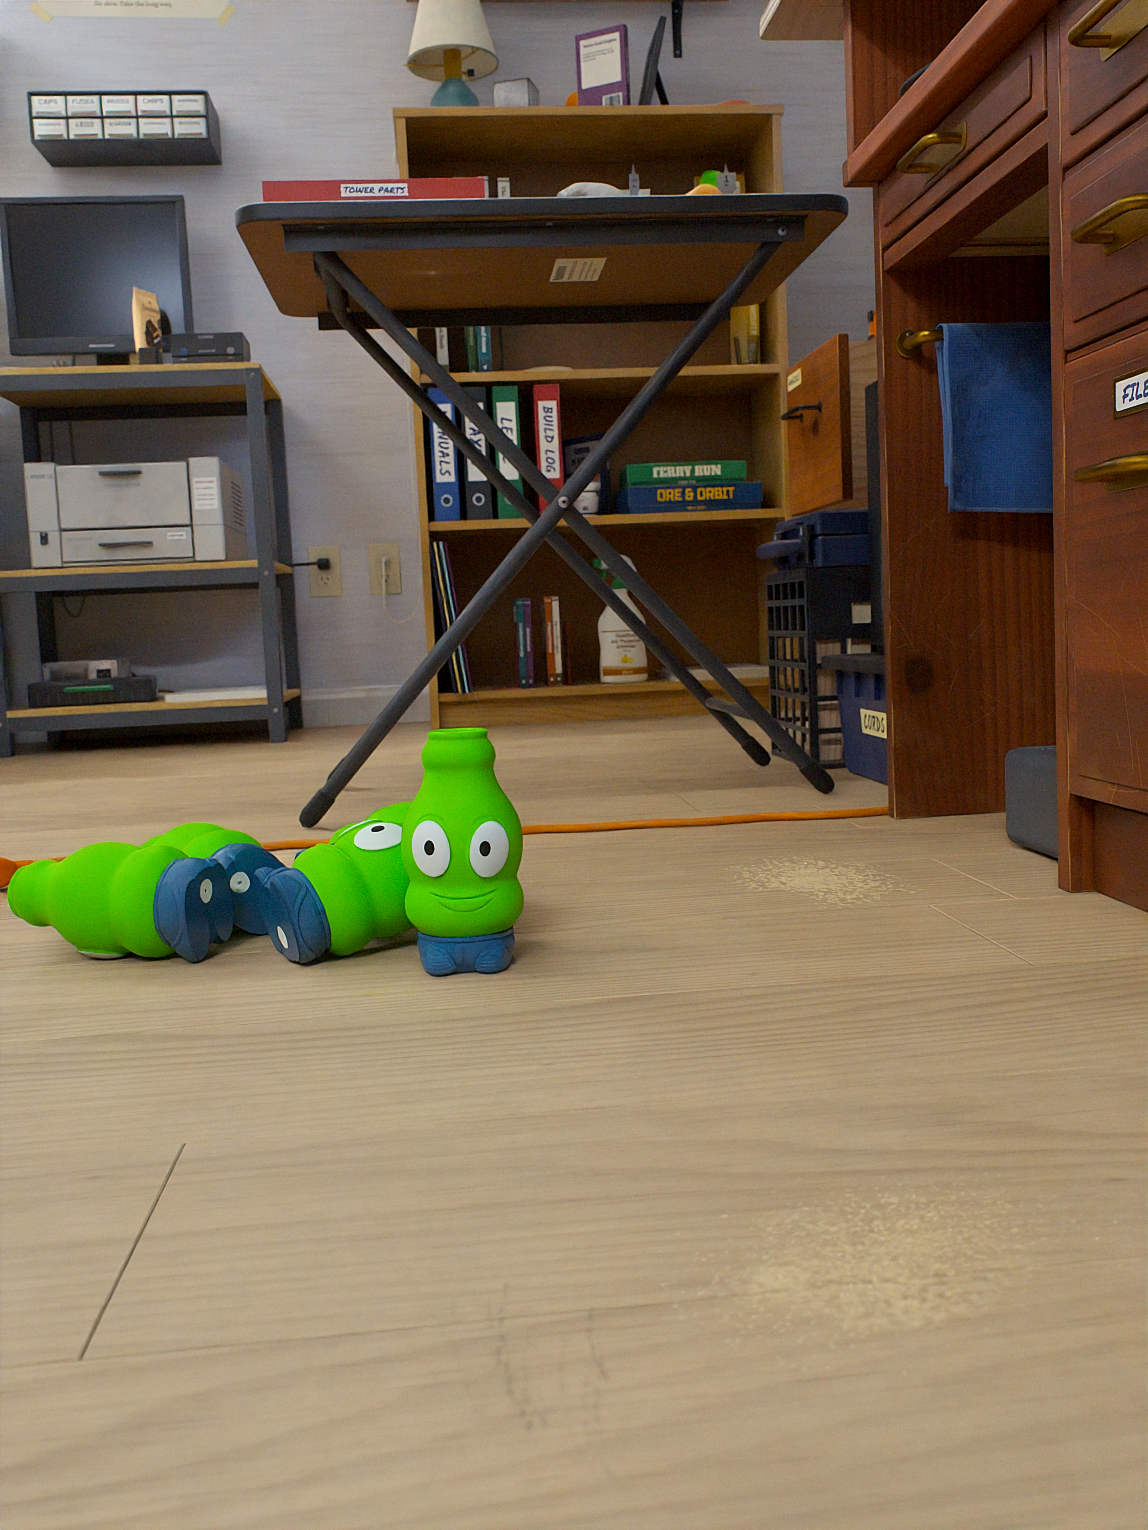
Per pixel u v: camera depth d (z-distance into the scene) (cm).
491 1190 53.7
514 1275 46.6
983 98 109.3
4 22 298.1
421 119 281.2
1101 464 86.6
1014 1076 63.7
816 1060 67.3
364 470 314.8
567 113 282.5
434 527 288.6
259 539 272.9
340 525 315.4
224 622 314.6
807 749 201.3
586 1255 47.8
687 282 179.1
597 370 289.2
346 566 316.3
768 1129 58.6
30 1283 47.7
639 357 317.1
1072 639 99.3
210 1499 35.3
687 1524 33.4
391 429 314.6
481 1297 45.2
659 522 295.4
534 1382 40.0
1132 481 88.7
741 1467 35.6
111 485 270.2
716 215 149.5
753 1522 33.4
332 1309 44.8
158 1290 46.7
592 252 162.2
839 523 184.7
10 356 304.4
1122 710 92.0
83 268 289.7
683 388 308.1
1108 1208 49.6
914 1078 64.1
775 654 204.2
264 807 175.2
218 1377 41.1
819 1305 43.6
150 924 91.9
